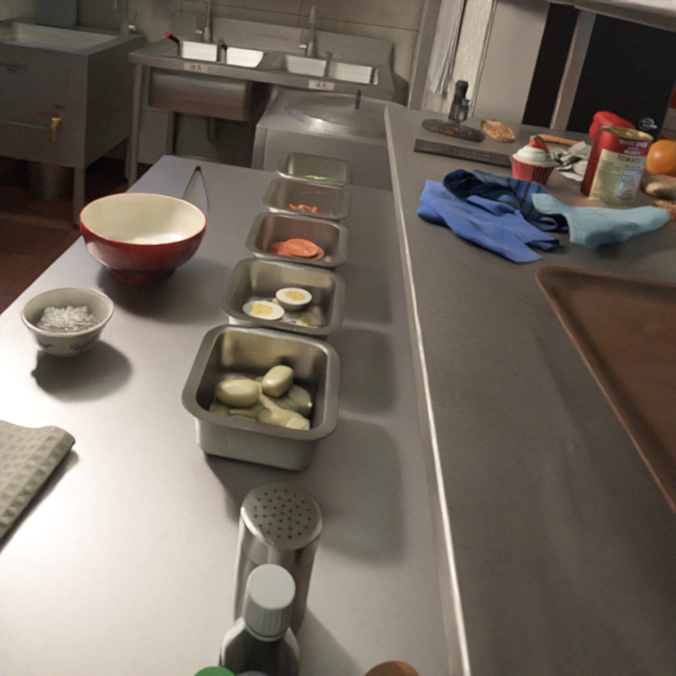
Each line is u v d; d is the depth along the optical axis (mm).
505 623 348
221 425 630
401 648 508
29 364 780
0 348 803
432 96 2265
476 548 391
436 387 536
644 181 1118
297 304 900
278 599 391
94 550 558
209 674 328
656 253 864
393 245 1225
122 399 741
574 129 1618
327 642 506
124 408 727
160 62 2685
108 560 551
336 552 583
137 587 531
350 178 1365
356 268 1117
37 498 601
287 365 784
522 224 878
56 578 530
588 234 842
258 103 3023
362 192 1481
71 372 775
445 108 1938
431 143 1242
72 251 1060
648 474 467
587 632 348
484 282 726
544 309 683
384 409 776
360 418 756
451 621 357
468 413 509
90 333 776
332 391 695
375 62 3176
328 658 495
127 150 3465
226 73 2656
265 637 392
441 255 781
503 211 910
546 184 1098
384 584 559
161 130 3490
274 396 730
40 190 3164
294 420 703
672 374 587
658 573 389
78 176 2836
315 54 3209
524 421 508
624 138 1009
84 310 835
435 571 576
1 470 615
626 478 461
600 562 392
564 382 563
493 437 486
